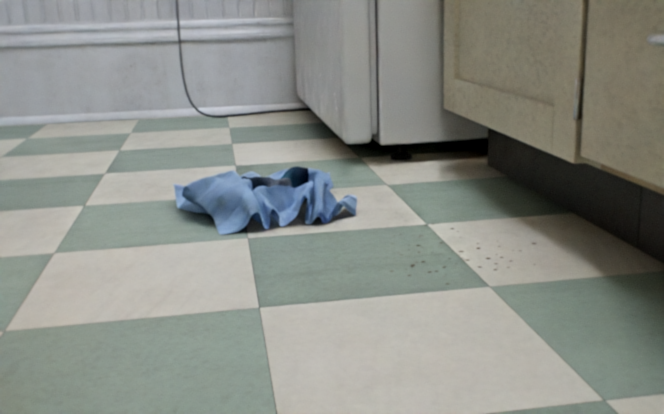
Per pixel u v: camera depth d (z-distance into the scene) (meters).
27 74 1.958
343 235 0.938
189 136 1.708
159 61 2.001
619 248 0.856
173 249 0.906
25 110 1.979
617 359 0.596
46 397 0.567
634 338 0.631
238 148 1.543
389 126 1.323
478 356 0.608
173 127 1.846
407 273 0.799
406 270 0.808
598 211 0.933
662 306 0.694
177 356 0.626
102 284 0.798
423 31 1.291
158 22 1.986
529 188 1.138
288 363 0.607
